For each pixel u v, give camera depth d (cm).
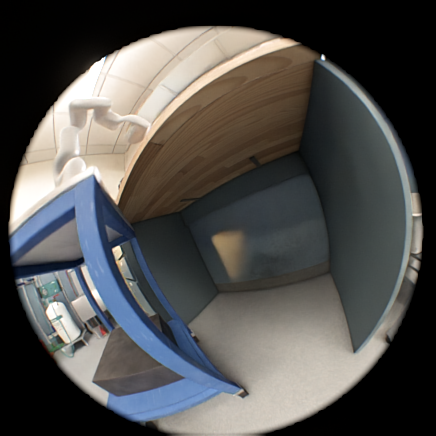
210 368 16.3
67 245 12.8
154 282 44.3
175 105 10.7
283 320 40.9
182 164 32.0
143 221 67.5
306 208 51.9
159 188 40.5
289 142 32.4
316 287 46.8
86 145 64.4
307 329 26.7
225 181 66.9
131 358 11.7
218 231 85.3
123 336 20.7
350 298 17.0
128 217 49.1
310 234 53.7
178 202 70.1
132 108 68.7
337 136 9.0
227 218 79.2
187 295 76.3
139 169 23.2
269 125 21.2
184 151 25.8
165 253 74.7
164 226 80.0
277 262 68.7
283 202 58.6
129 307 8.1
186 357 10.3
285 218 60.3
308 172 45.0
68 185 5.0
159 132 15.1
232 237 81.0
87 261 6.5
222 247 87.0
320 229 49.3
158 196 47.1
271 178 55.5
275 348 26.8
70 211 5.8
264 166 55.3
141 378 7.1
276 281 71.6
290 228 60.0
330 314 24.4
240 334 44.7
